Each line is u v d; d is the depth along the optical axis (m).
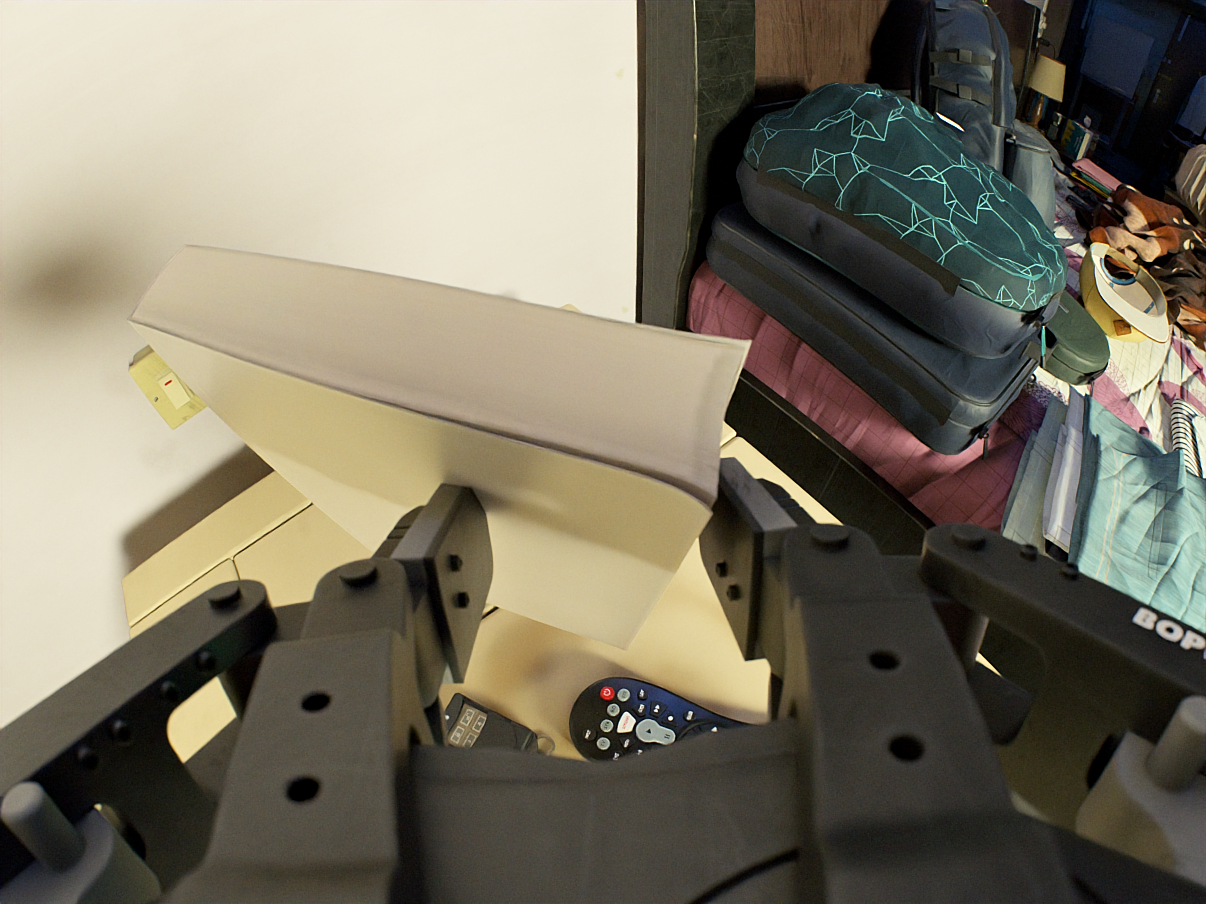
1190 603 0.265
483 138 0.487
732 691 0.312
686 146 0.550
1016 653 0.486
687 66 0.473
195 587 0.362
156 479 0.461
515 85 0.464
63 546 0.399
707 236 0.663
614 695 0.295
